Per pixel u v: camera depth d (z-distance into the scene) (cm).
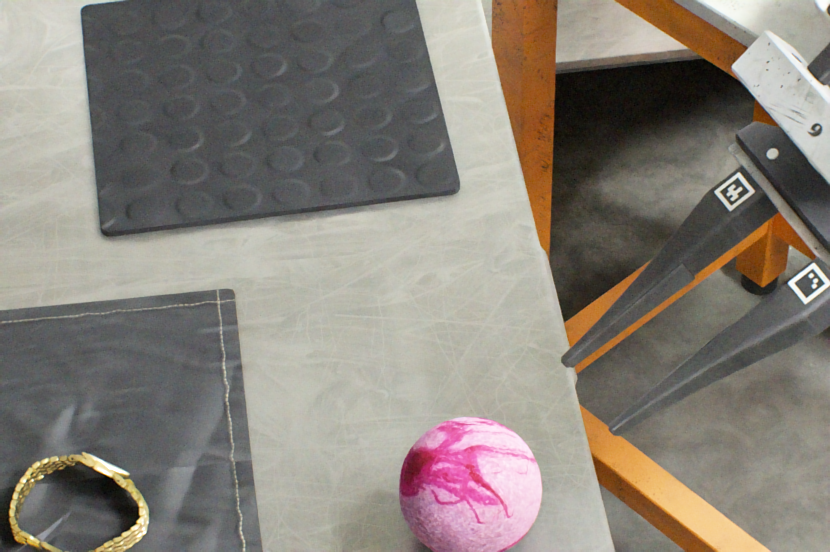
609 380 244.1
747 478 235.0
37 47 144.2
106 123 138.8
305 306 129.1
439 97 139.8
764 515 231.8
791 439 238.4
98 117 139.1
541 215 209.4
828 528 230.6
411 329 127.8
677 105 272.6
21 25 145.6
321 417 123.6
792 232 241.1
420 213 133.8
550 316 128.3
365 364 126.1
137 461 121.6
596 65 239.7
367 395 124.6
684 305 251.2
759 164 114.9
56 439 122.8
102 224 133.0
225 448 122.1
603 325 115.8
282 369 125.9
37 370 126.1
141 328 128.0
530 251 131.6
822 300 110.0
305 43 143.4
